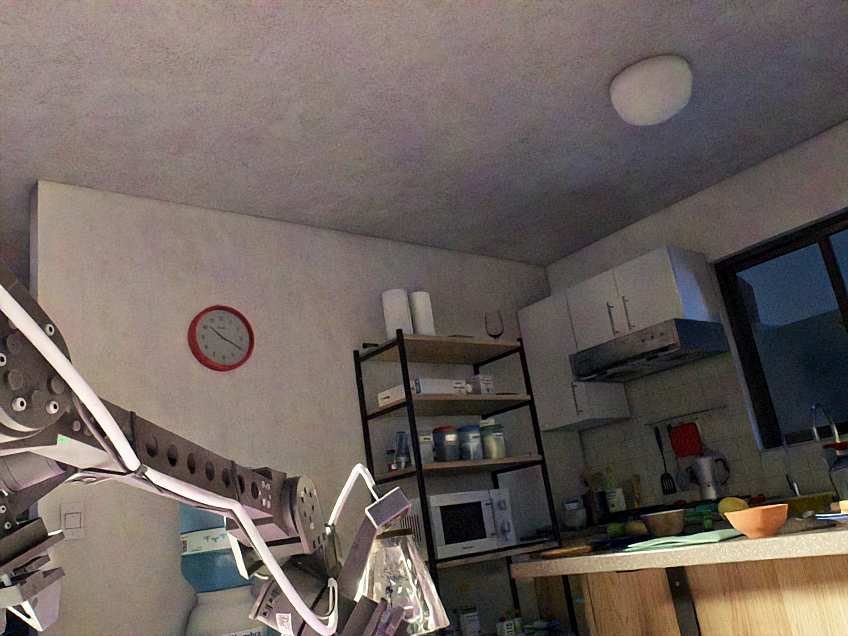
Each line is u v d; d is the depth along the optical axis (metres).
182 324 2.831
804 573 1.245
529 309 4.020
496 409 3.574
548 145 2.974
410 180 3.089
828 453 3.107
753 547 1.114
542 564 1.425
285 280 3.195
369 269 3.520
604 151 3.097
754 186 3.444
